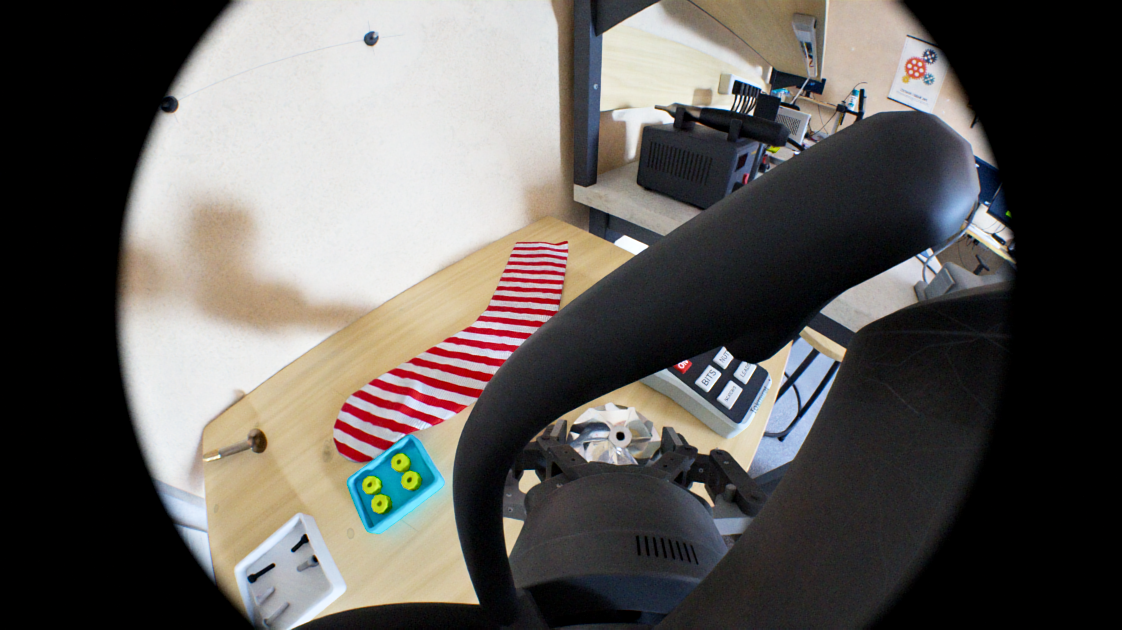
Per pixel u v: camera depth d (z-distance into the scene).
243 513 0.130
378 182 0.254
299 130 0.171
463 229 0.370
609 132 0.491
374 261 0.293
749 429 0.205
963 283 0.166
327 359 0.259
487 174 0.354
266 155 0.159
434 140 0.277
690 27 0.488
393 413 0.210
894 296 0.250
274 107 0.145
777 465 0.851
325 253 0.244
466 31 0.228
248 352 0.208
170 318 0.131
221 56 0.091
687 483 0.141
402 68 0.209
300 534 0.132
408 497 0.168
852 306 0.242
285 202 0.191
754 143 0.359
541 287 0.336
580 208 0.545
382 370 0.253
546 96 0.351
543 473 0.153
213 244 0.150
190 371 0.156
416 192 0.294
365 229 0.268
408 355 0.267
